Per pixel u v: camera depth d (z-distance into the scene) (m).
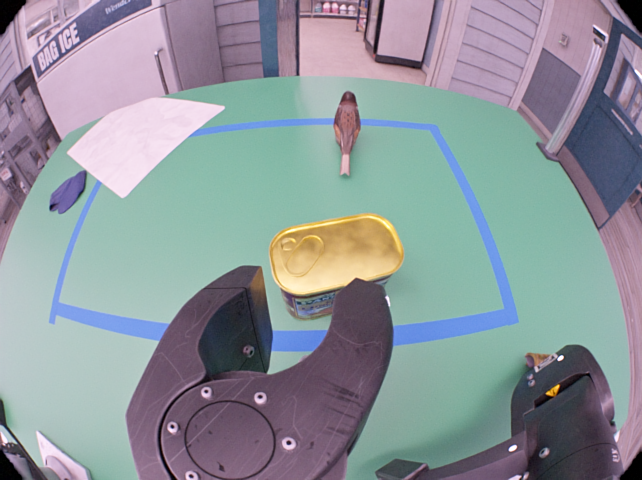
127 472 0.131
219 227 0.306
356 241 0.207
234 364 0.114
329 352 0.081
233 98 0.480
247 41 1.166
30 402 0.120
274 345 0.237
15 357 0.148
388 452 0.181
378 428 0.196
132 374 0.203
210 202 0.326
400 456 0.178
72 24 0.302
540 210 0.352
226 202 0.326
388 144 0.402
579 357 0.105
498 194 0.360
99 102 0.702
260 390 0.067
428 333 0.246
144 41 0.555
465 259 0.294
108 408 0.173
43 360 0.173
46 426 0.113
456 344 0.239
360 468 0.173
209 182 0.345
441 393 0.212
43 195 0.343
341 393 0.067
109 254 0.277
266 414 0.060
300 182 0.347
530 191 0.375
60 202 0.323
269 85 0.512
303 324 0.250
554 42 1.274
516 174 0.396
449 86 1.445
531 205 0.355
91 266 0.265
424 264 0.289
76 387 0.173
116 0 0.340
